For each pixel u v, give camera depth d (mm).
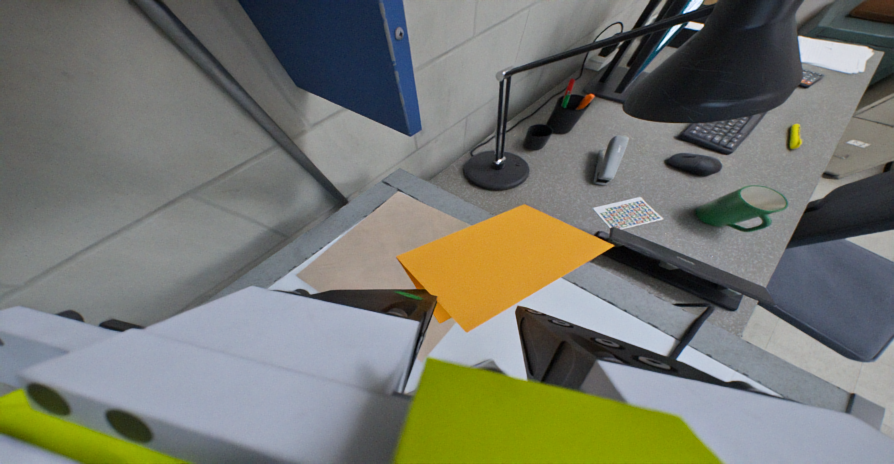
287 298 54
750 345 281
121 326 55
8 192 209
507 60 598
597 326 300
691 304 336
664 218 556
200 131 272
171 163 274
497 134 518
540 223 132
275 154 353
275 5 196
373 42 170
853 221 516
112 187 254
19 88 178
